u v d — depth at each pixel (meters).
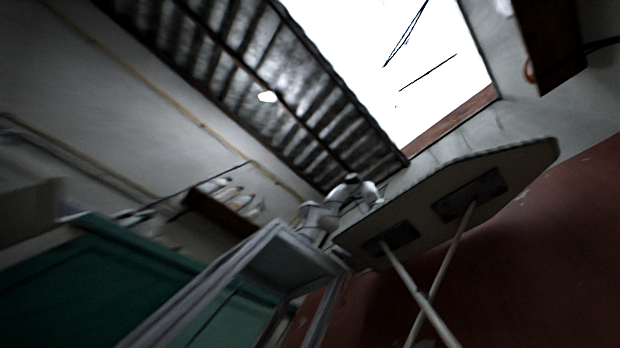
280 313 0.823
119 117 1.327
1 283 0.595
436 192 0.695
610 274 0.436
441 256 0.845
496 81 1.798
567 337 0.405
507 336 0.477
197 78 1.900
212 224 1.501
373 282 1.017
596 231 0.523
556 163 0.813
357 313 0.910
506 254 0.652
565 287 0.475
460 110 3.459
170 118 1.598
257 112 2.074
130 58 1.550
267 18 1.527
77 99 1.194
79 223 0.776
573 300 0.446
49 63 1.162
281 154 2.397
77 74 1.246
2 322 0.572
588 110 0.885
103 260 0.785
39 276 0.655
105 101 1.303
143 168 1.312
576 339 0.394
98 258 0.777
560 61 0.738
